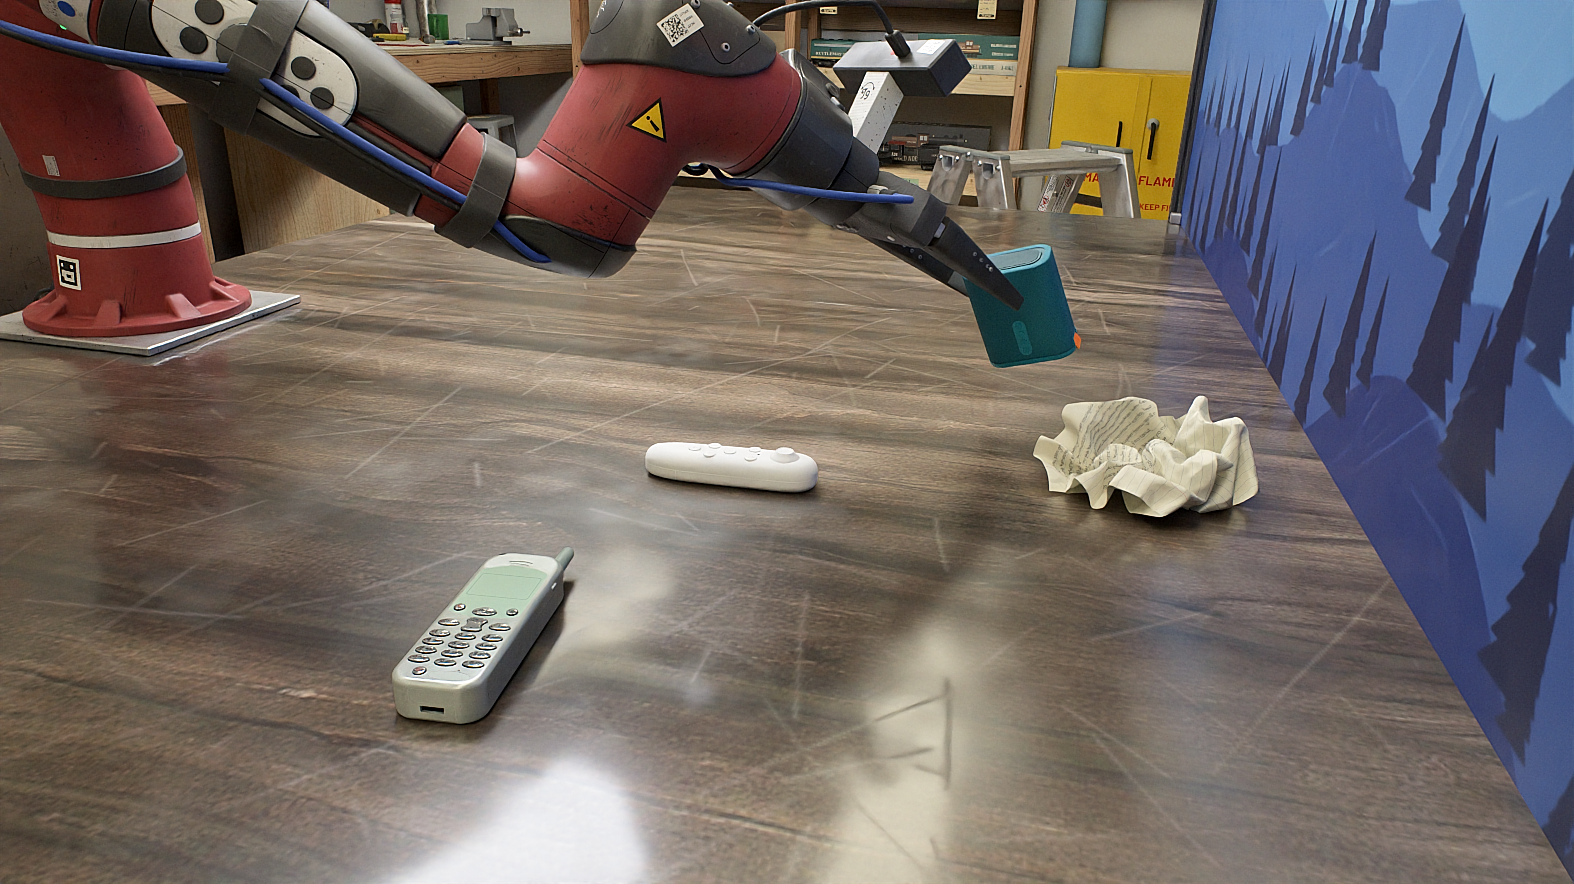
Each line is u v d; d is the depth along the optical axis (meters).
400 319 1.146
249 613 0.585
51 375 0.942
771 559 0.663
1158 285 1.417
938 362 1.062
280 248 1.459
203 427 0.838
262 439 0.819
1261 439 0.888
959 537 0.700
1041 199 2.662
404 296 1.238
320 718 0.501
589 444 0.831
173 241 1.068
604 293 1.281
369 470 0.771
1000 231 1.756
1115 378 1.031
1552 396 0.492
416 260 1.416
